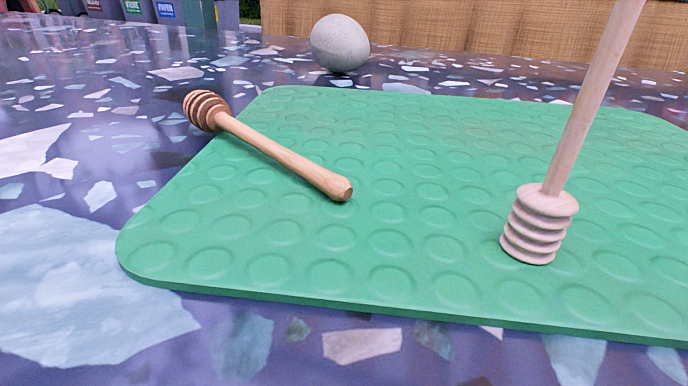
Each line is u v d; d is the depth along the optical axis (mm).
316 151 212
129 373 97
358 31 364
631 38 679
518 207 132
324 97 306
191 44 515
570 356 106
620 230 156
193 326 110
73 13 4237
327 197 169
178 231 143
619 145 240
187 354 102
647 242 149
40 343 103
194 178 179
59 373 96
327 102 295
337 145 221
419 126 255
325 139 228
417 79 391
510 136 246
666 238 152
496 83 390
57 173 186
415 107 293
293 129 241
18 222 150
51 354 100
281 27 846
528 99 342
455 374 100
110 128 240
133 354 101
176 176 180
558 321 112
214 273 124
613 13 98
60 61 395
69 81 330
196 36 577
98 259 133
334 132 239
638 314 116
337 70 387
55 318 110
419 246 141
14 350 101
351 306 116
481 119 274
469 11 738
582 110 110
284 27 849
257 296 119
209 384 95
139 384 94
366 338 109
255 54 472
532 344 109
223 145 214
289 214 156
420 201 169
